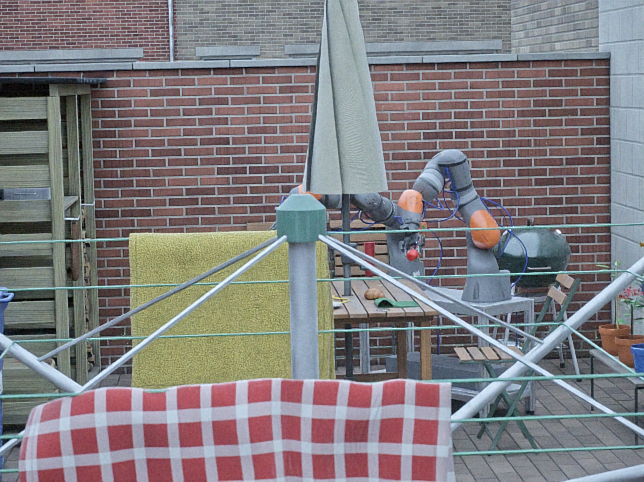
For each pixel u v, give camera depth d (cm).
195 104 1015.7
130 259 312.3
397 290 828.0
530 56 1023.2
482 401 270.3
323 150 791.8
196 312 314.0
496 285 865.2
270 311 314.5
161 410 156.7
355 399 157.9
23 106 808.8
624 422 202.8
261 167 1022.0
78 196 910.3
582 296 1042.7
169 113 1015.2
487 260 866.7
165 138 1016.5
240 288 314.6
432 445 158.7
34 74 1007.8
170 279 313.0
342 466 159.2
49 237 815.8
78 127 1003.6
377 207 882.5
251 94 1017.2
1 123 1009.4
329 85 791.6
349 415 158.1
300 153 1022.7
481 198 868.9
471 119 1027.3
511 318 1041.2
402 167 1027.5
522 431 818.3
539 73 1027.1
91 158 1004.0
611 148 1032.0
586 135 1032.8
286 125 1020.4
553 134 1031.4
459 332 1040.0
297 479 158.7
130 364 1028.9
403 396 158.5
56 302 817.2
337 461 158.9
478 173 1030.9
